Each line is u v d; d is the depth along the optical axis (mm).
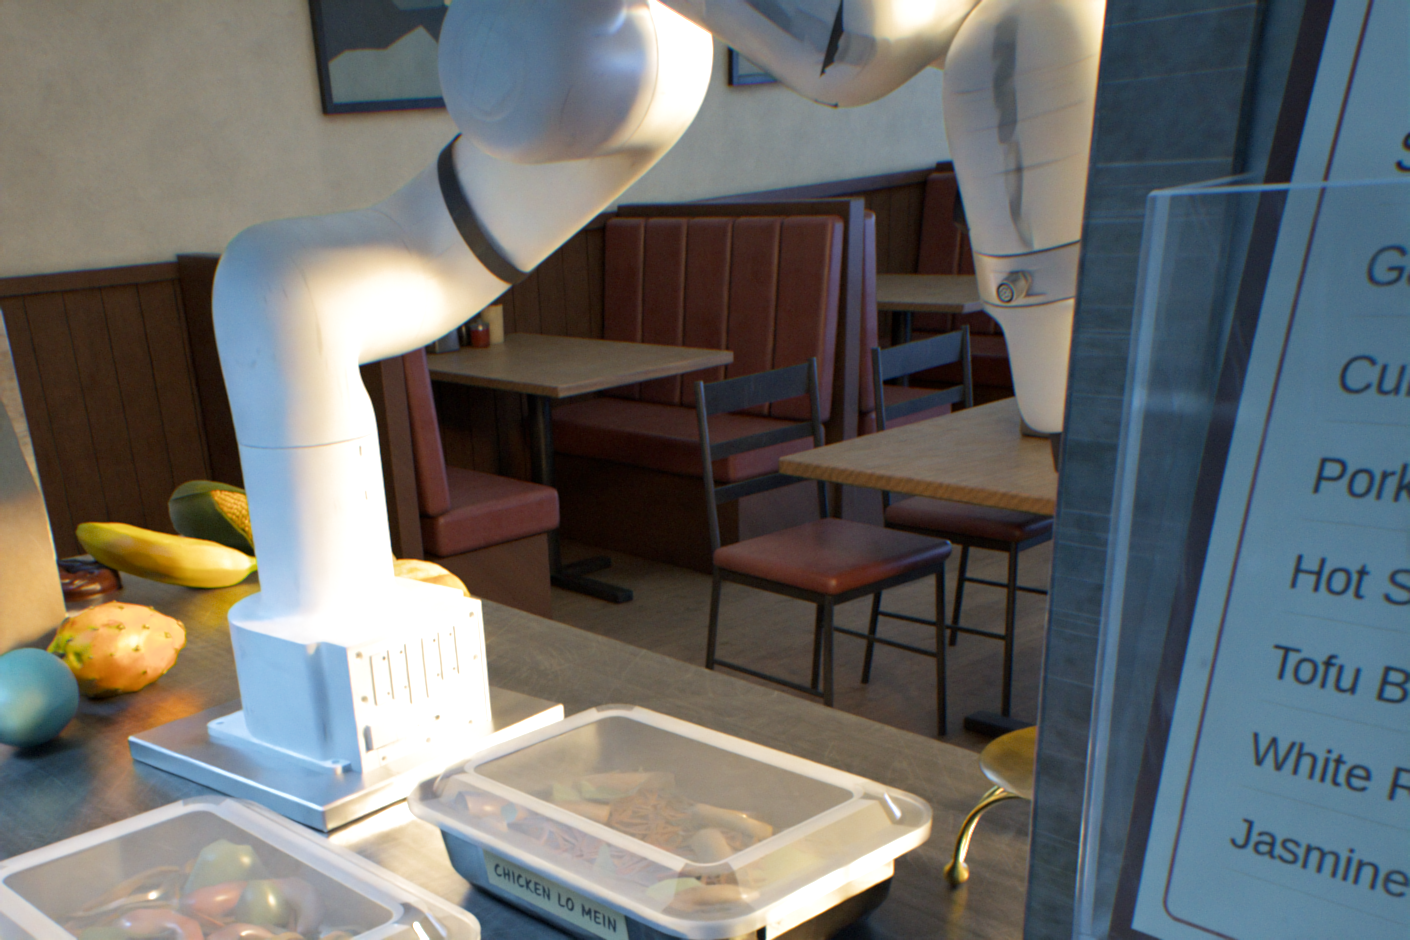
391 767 874
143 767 944
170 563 1301
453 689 905
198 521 1413
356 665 845
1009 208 601
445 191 869
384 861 796
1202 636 341
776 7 610
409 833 826
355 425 852
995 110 583
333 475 852
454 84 699
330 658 850
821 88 624
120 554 1317
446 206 871
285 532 864
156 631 1065
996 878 731
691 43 754
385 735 869
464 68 691
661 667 1049
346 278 829
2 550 1056
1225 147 349
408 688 878
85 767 951
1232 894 346
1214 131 350
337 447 848
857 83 616
